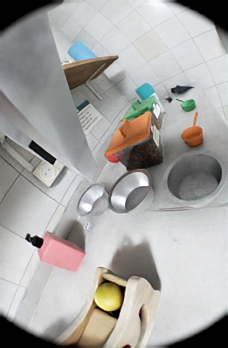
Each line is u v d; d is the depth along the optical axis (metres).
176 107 0.572
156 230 0.254
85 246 0.362
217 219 0.174
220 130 0.284
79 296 0.229
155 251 0.221
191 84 0.651
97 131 0.704
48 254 0.261
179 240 0.203
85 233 0.408
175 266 0.172
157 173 0.374
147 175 0.319
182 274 0.153
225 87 0.573
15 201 0.356
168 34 0.468
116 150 0.381
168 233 0.230
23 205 0.374
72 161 0.052
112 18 0.465
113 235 0.325
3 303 0.182
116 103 0.901
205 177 0.246
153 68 0.727
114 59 0.602
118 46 0.656
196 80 0.659
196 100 0.480
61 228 0.442
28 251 0.340
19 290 0.253
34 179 0.424
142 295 0.111
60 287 0.285
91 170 0.081
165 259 0.195
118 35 0.578
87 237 0.387
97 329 0.085
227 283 0.091
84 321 0.097
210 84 0.625
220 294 0.086
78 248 0.345
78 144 0.051
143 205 0.296
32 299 0.258
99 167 0.641
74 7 0.393
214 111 0.347
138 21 0.449
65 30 0.581
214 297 0.089
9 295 0.217
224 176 0.168
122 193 0.391
